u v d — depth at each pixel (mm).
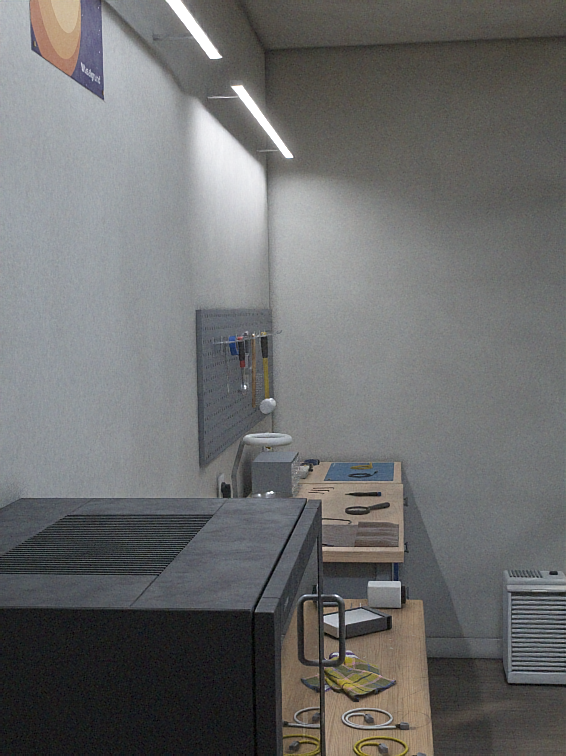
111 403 2164
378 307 4725
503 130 4613
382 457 4770
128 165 2320
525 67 4584
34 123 1727
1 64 1587
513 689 4380
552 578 4446
